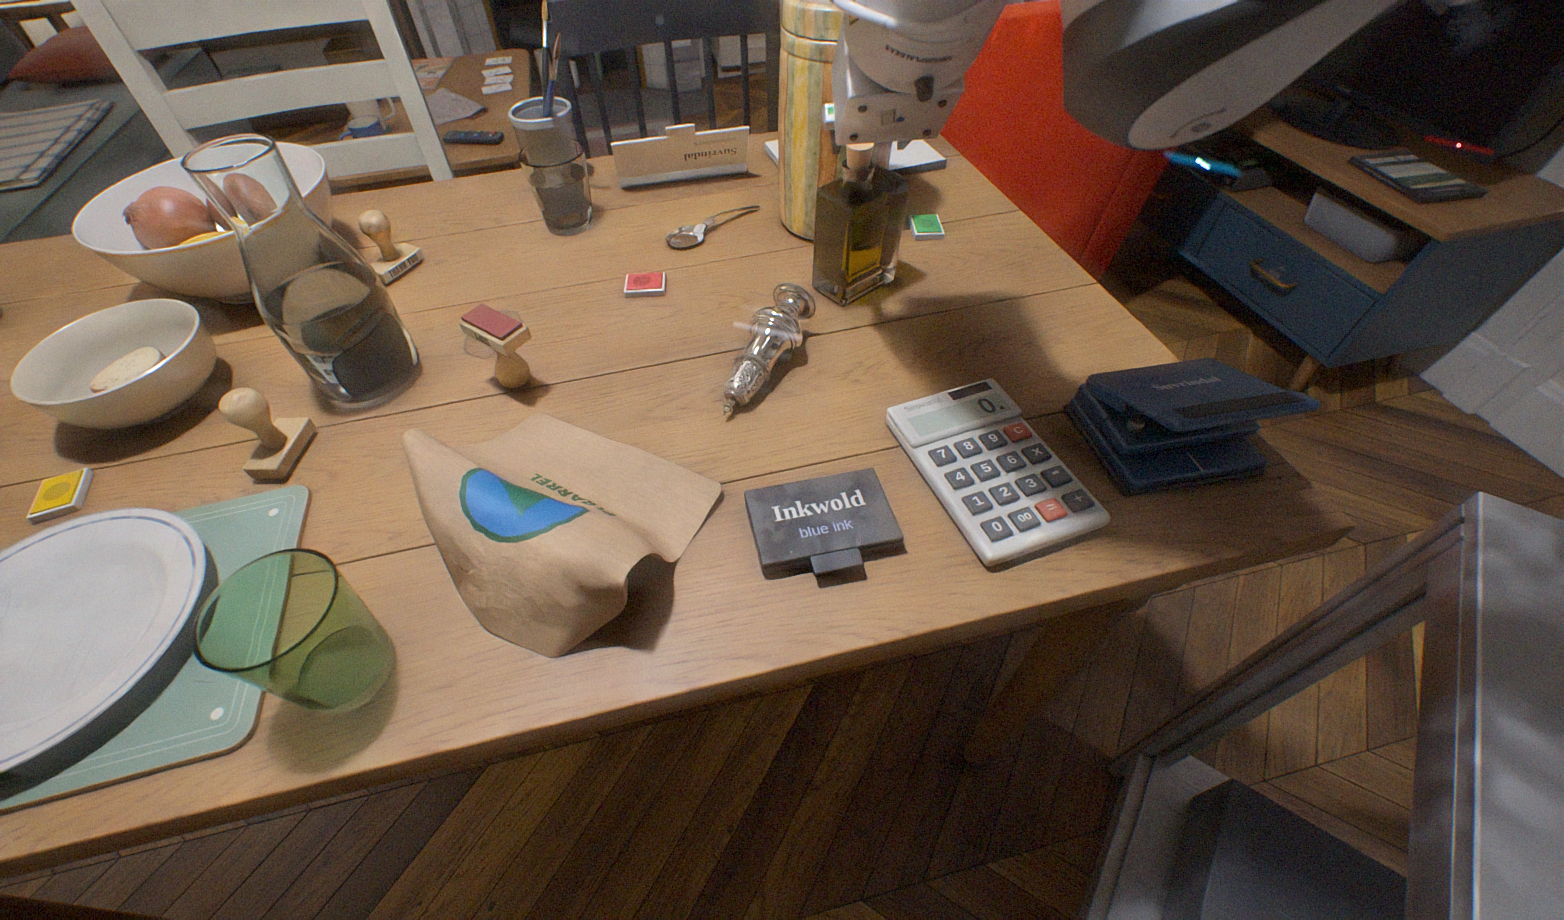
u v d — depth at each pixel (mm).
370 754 381
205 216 691
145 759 381
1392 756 1028
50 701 401
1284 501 471
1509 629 423
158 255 591
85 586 456
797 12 576
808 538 449
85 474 534
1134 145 299
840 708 1118
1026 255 697
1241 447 486
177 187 728
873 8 332
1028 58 1147
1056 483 466
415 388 598
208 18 941
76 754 384
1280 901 713
